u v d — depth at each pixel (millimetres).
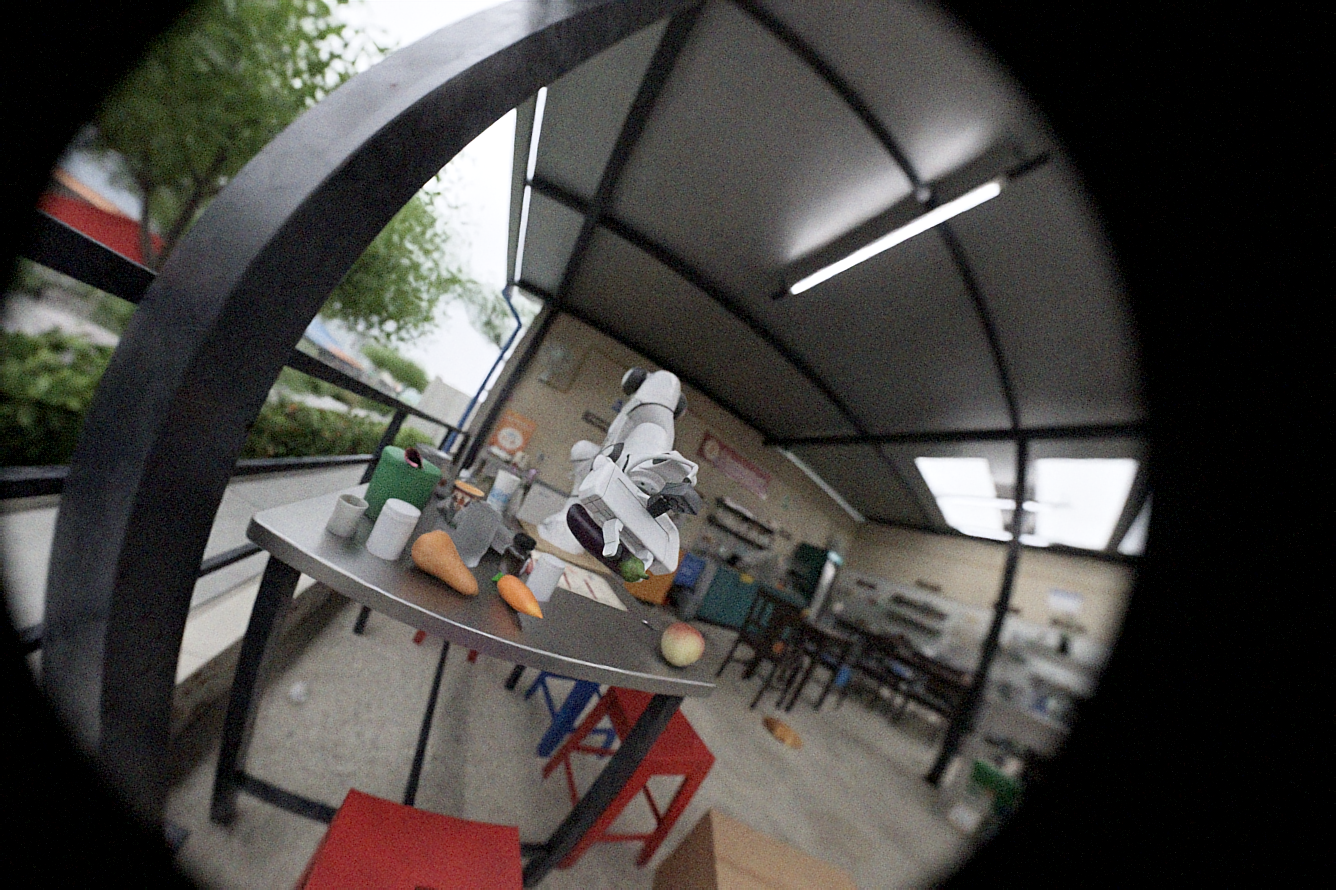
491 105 259
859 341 1797
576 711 776
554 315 3315
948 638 2650
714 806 666
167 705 157
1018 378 1062
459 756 614
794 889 239
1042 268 580
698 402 3944
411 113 183
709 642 2605
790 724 1368
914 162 680
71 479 97
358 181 190
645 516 384
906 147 654
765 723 1305
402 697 723
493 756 662
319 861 123
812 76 632
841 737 1292
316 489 1743
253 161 141
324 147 158
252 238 146
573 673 333
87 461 103
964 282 889
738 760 947
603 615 532
